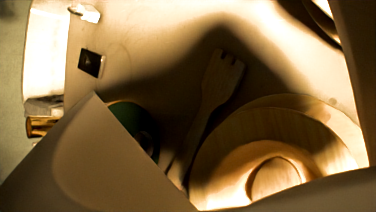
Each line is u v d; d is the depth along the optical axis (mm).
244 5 198
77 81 360
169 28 248
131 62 283
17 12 791
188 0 233
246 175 183
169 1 248
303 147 137
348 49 67
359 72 62
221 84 205
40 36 808
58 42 852
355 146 137
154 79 260
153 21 262
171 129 246
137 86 276
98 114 62
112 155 59
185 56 236
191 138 223
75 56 366
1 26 754
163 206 68
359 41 54
